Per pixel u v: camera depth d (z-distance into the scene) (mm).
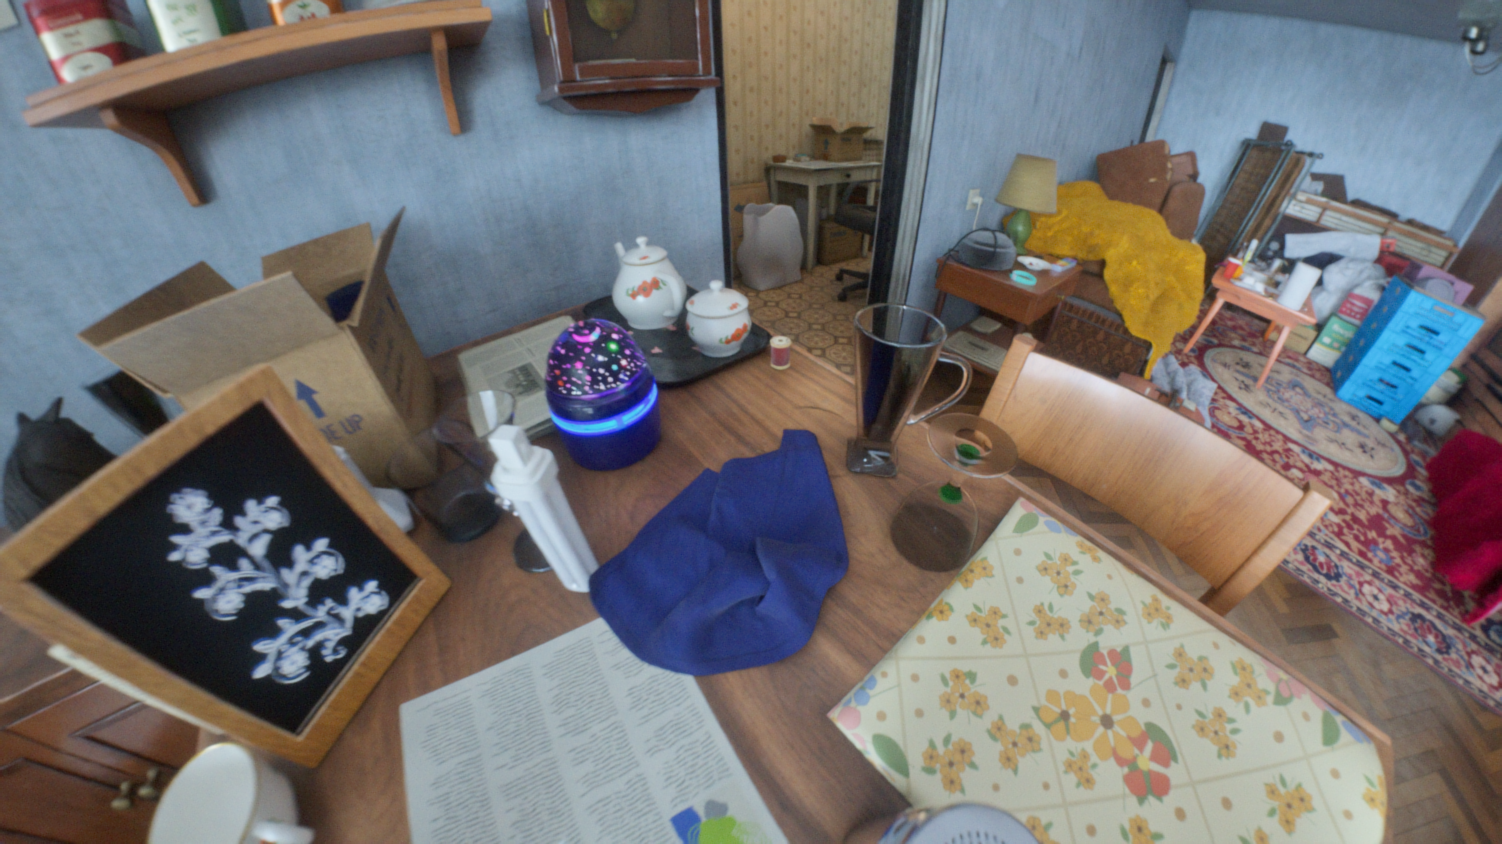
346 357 323
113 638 113
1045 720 232
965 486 416
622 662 288
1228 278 1785
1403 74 1470
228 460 178
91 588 108
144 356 195
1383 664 623
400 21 351
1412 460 1183
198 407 158
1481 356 1206
